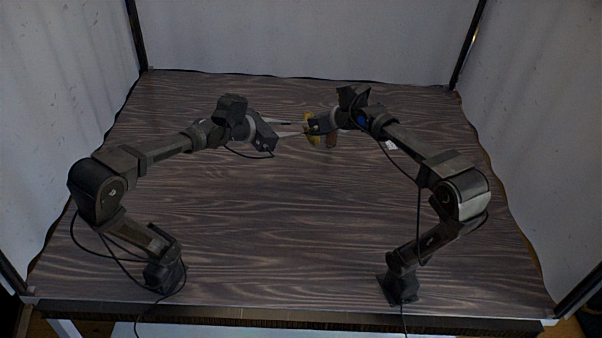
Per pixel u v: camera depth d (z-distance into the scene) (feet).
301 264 3.571
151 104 5.118
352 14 5.166
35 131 3.339
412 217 4.040
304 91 5.545
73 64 3.858
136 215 3.846
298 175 4.367
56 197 3.716
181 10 5.172
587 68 3.219
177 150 2.714
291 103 5.322
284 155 4.584
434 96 5.656
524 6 4.211
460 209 2.344
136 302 3.244
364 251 3.711
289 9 5.117
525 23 4.154
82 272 3.385
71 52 3.807
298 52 5.541
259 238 3.743
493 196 4.321
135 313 3.170
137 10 5.161
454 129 5.133
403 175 4.468
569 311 3.306
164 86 5.423
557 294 3.424
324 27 5.280
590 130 3.195
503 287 3.530
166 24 5.313
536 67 3.903
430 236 2.726
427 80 5.786
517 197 4.064
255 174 4.338
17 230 3.224
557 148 3.529
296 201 4.098
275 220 3.906
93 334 5.691
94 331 5.722
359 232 3.864
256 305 3.269
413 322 3.258
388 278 3.338
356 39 5.402
